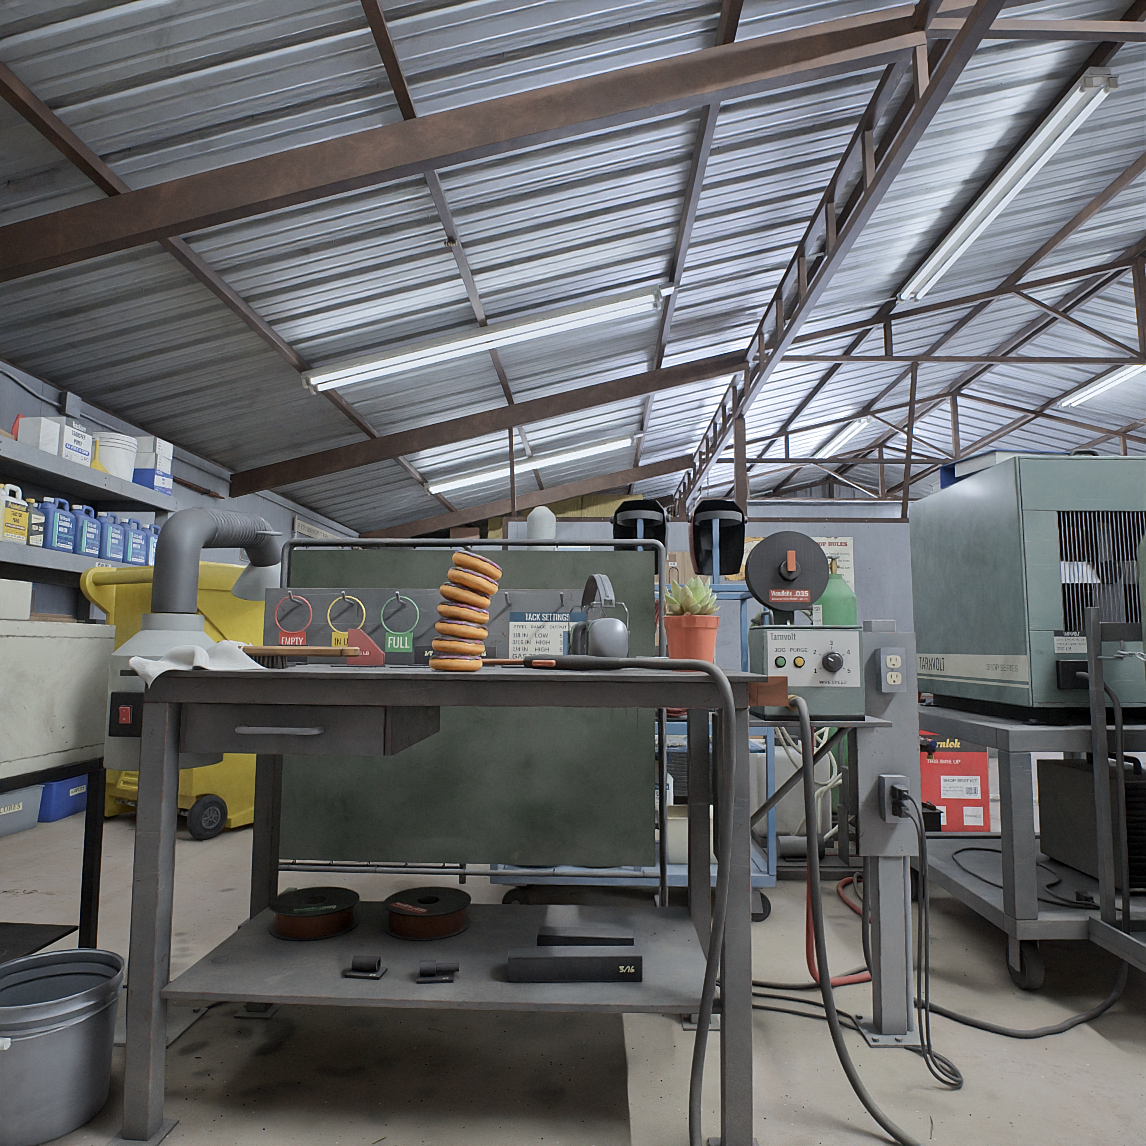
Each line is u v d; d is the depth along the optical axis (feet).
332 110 9.648
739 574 22.036
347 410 19.016
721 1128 4.305
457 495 31.633
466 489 31.045
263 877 5.981
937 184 15.281
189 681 4.557
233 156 10.002
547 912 5.876
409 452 21.531
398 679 4.527
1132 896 6.789
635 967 4.650
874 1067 5.179
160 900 4.448
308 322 14.821
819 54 9.723
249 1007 5.872
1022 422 34.620
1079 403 31.892
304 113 9.608
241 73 8.736
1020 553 6.759
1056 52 11.874
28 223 9.773
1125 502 6.774
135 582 11.694
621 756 7.257
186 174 10.104
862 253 17.766
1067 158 15.540
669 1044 5.505
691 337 20.535
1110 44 11.677
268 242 12.013
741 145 12.569
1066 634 6.658
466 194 12.054
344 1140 4.364
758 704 4.675
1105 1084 4.913
